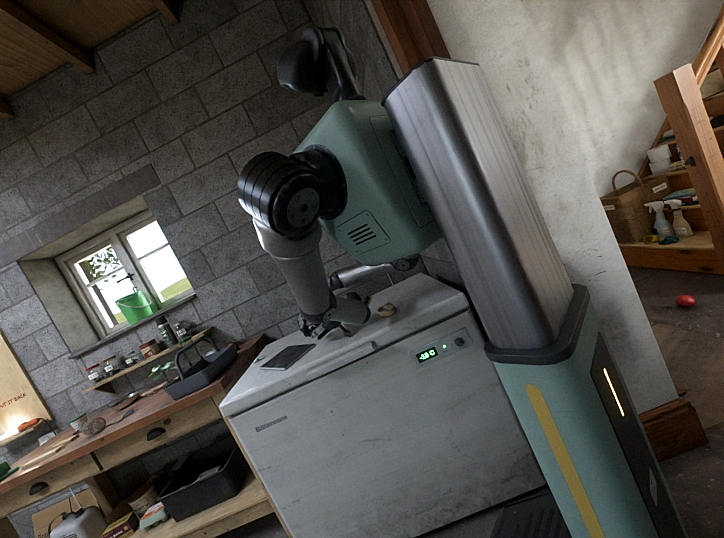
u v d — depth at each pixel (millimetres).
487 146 400
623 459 404
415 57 826
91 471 1357
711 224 1504
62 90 1733
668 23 2189
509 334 415
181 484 1604
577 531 452
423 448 1041
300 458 1058
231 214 1782
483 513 1083
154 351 1790
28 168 1788
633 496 397
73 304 2073
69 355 1909
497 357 426
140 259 2101
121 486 1997
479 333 998
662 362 964
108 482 1939
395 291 1419
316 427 1044
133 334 1880
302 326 1137
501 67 884
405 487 1059
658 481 477
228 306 1844
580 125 2281
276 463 1063
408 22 807
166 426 1323
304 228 451
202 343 1874
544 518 771
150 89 1719
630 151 2291
